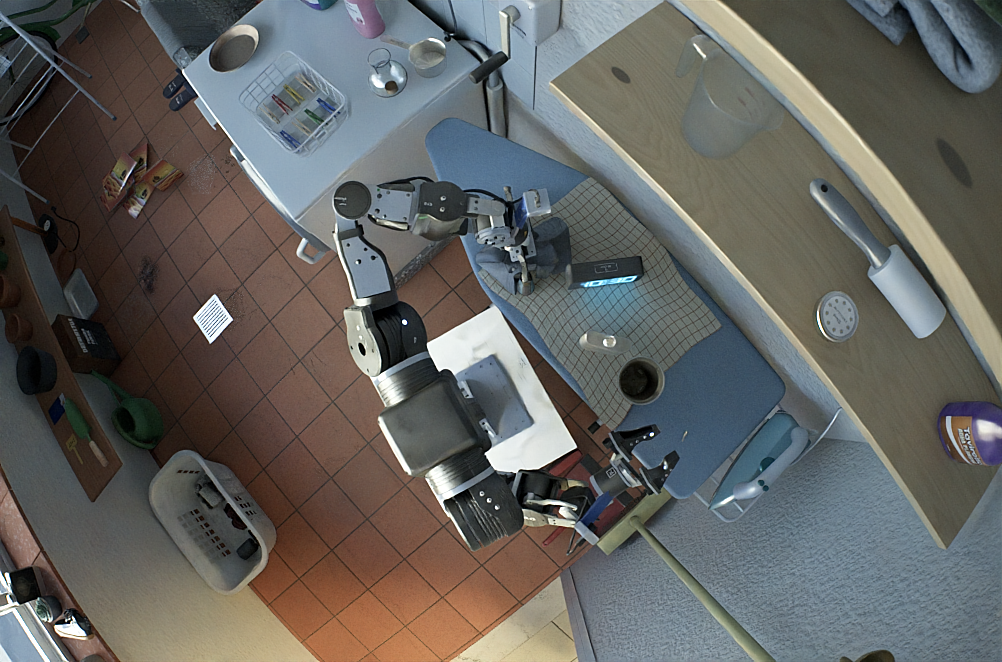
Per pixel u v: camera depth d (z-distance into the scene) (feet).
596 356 3.894
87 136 7.216
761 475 3.471
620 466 3.276
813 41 0.667
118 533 4.857
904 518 2.423
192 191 7.057
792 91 0.698
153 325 6.835
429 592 6.449
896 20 0.637
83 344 5.980
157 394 6.724
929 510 1.784
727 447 3.823
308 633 6.360
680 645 3.212
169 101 7.247
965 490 1.790
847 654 1.954
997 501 1.823
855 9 0.677
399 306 2.911
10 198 6.502
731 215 1.919
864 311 1.879
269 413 6.704
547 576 6.476
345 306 6.859
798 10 0.673
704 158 1.944
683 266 4.157
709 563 3.941
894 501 2.627
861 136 0.650
